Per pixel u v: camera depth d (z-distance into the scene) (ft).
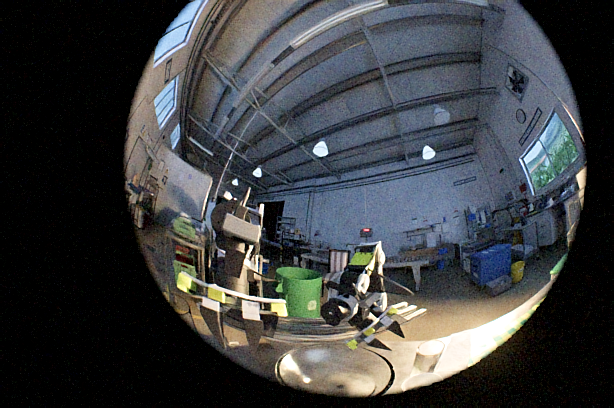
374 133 15.845
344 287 0.742
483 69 6.660
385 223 15.677
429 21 4.936
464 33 4.733
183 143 10.038
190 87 4.217
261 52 6.534
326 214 19.911
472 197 11.972
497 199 9.393
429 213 13.864
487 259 3.260
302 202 22.570
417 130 14.808
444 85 9.926
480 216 6.746
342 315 0.501
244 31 4.125
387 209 16.481
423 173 16.585
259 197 30.315
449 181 14.401
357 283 0.758
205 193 8.522
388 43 7.446
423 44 7.037
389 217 15.849
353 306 0.615
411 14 4.763
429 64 8.700
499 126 7.644
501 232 7.009
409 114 13.305
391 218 15.675
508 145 6.824
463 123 12.389
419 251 10.639
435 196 14.468
